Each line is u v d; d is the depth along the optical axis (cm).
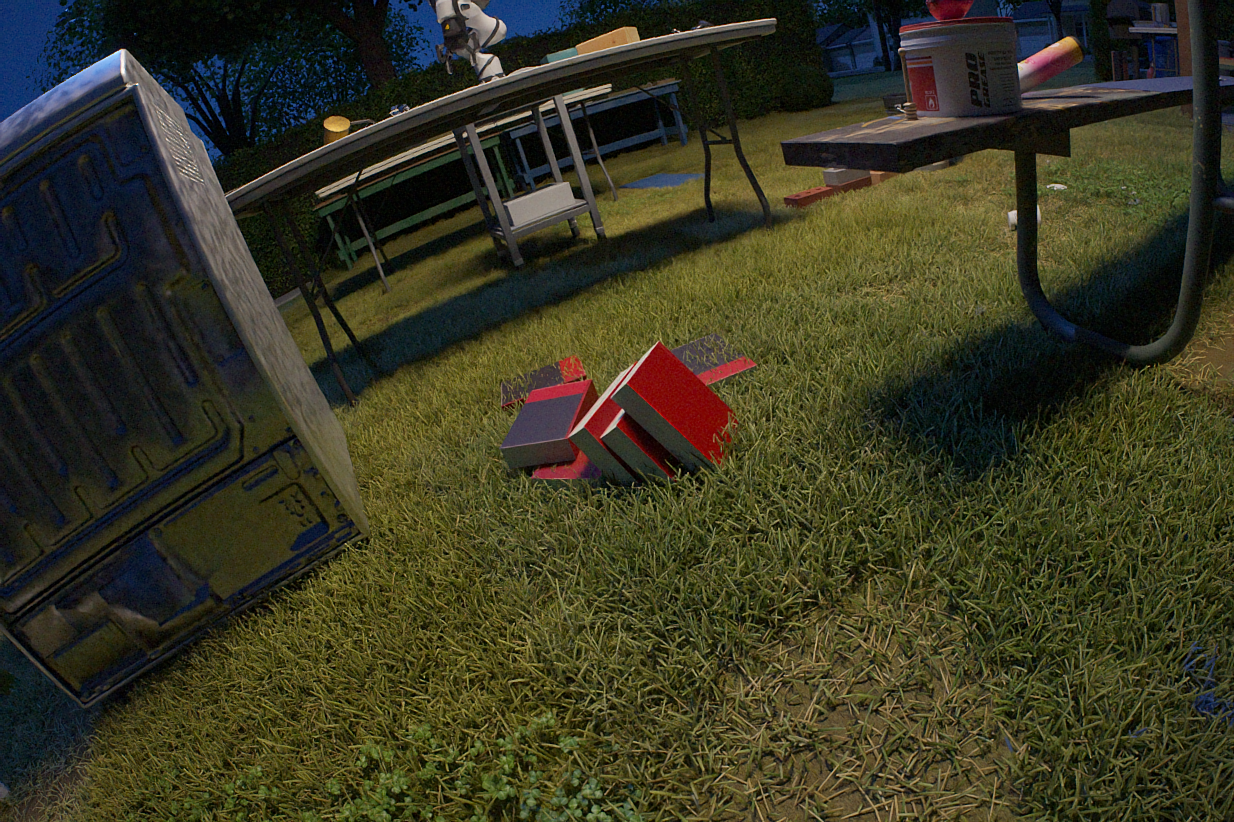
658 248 199.2
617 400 82.9
